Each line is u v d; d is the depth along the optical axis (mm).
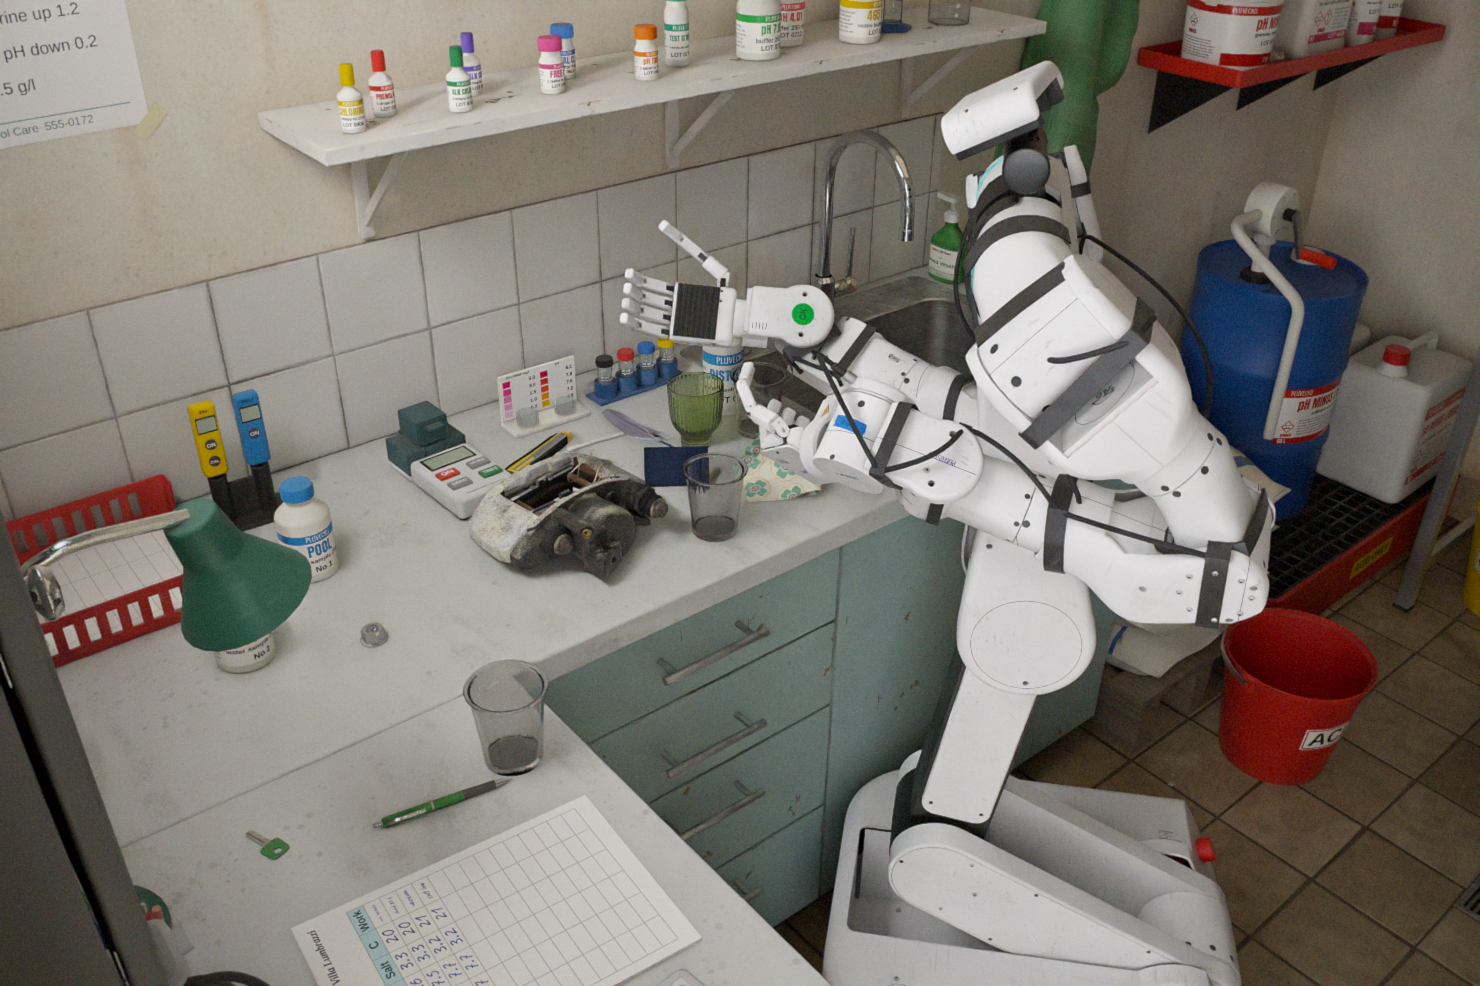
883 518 1738
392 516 1687
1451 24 2999
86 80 1425
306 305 1708
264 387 1718
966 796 1642
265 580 996
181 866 1161
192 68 1495
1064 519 1201
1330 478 3275
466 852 1177
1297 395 2902
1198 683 2662
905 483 1211
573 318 2003
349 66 1444
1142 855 1807
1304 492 3093
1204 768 2563
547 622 1490
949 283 2407
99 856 525
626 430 1883
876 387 1250
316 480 1766
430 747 1305
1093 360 1079
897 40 1950
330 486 1752
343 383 1793
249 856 1173
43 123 1415
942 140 2386
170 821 1209
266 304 1671
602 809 1233
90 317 1532
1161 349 1067
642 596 1537
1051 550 1221
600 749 1623
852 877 1829
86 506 1601
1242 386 2923
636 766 1684
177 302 1594
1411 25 3033
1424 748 2611
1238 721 2503
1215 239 3181
